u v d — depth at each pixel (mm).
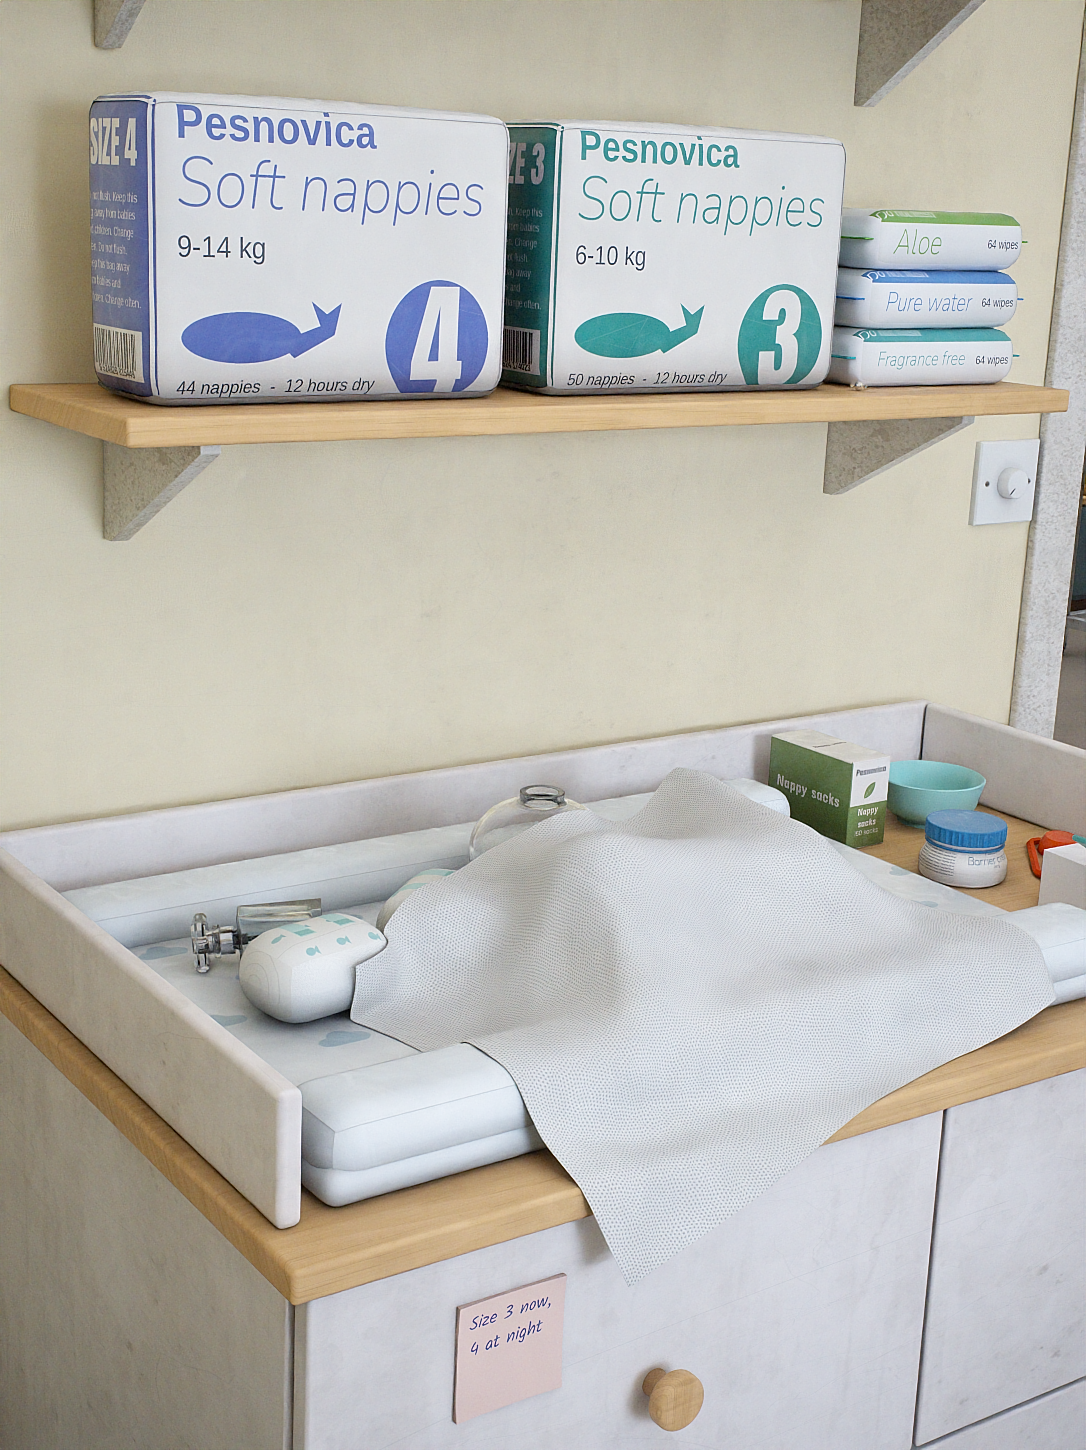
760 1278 1330
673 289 1589
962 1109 1407
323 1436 1153
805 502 1958
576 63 1698
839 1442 1415
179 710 1631
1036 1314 1511
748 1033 1324
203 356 1379
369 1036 1342
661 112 1758
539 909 1400
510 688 1811
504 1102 1217
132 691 1603
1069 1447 1575
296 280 1404
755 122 1817
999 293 1796
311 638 1684
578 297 1545
